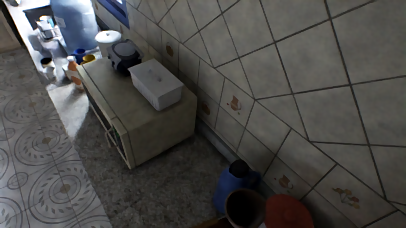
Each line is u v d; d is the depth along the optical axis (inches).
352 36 19.59
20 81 110.27
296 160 30.96
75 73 52.57
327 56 21.96
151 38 51.60
